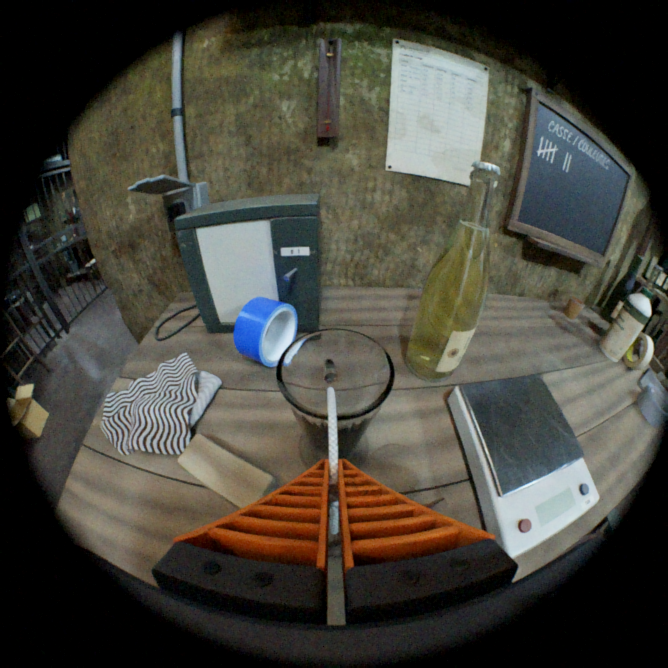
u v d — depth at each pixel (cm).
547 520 12.6
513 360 36.9
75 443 78.0
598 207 35.0
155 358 34.5
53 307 134.8
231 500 16.9
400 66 23.5
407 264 52.3
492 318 47.5
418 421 28.4
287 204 27.0
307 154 36.0
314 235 30.0
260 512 6.1
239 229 29.0
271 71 23.8
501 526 13.9
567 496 13.8
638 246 40.0
